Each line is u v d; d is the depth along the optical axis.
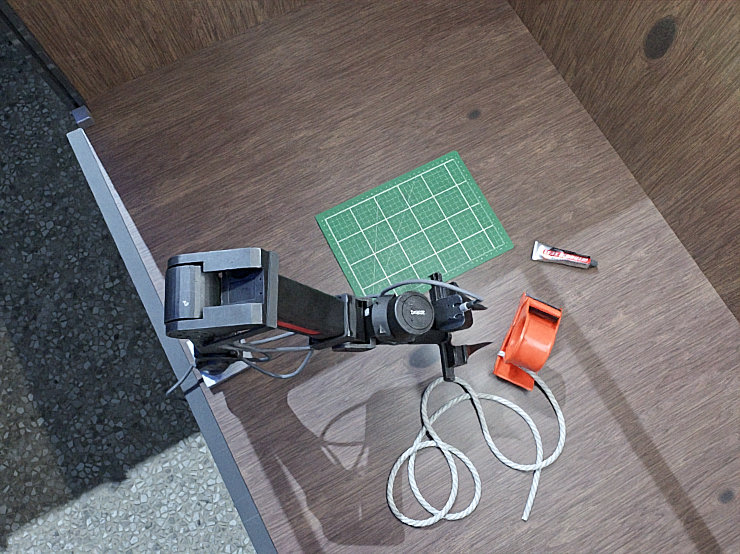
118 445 1.842
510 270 1.093
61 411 1.868
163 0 1.064
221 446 1.008
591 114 1.175
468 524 0.976
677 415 1.026
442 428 1.017
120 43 1.100
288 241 1.105
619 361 1.050
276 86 1.192
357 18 1.238
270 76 1.199
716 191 0.970
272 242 1.104
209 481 1.816
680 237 1.106
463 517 0.979
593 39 1.066
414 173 1.141
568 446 1.011
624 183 1.143
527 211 1.125
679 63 0.914
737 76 0.832
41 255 2.005
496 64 1.211
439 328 0.858
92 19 1.025
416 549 0.965
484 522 0.977
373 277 1.084
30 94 2.169
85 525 1.779
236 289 0.671
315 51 1.215
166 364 1.910
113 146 1.154
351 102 1.184
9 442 1.841
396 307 0.814
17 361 1.908
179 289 0.652
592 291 1.084
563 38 1.142
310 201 1.126
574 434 1.016
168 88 1.189
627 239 1.112
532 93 1.194
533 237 1.111
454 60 1.213
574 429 1.018
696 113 0.931
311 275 1.087
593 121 1.178
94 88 1.165
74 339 1.929
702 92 0.901
